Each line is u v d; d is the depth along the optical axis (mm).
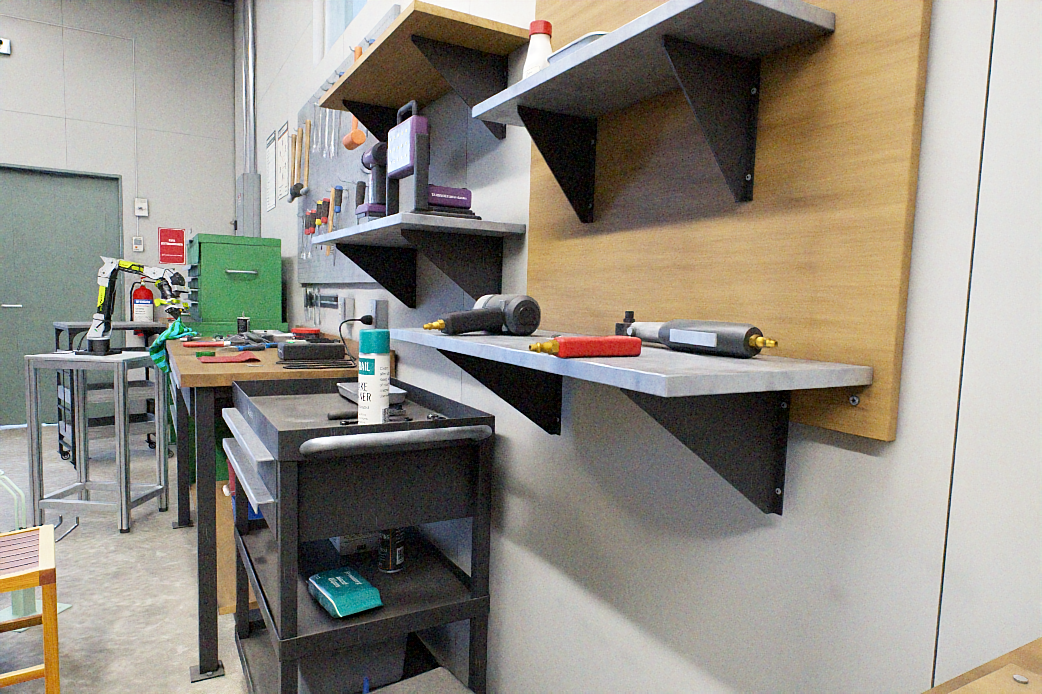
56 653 1816
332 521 1354
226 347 2545
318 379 2026
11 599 2307
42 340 5343
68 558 2826
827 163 779
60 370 4247
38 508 3133
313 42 3146
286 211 3804
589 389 1238
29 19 5027
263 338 2949
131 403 5434
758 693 906
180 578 2668
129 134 5419
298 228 3421
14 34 4998
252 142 4703
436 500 1466
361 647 1696
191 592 2549
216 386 1953
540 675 1414
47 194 5268
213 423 1950
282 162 3858
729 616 949
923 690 712
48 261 5313
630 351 759
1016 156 627
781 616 871
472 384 1681
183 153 5622
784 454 834
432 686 1270
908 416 720
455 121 1741
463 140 1700
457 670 1797
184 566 2783
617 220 1125
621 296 1119
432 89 1752
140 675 1996
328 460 1338
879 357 728
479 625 1517
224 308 3439
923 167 702
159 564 2795
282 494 1272
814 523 825
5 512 3363
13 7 4980
